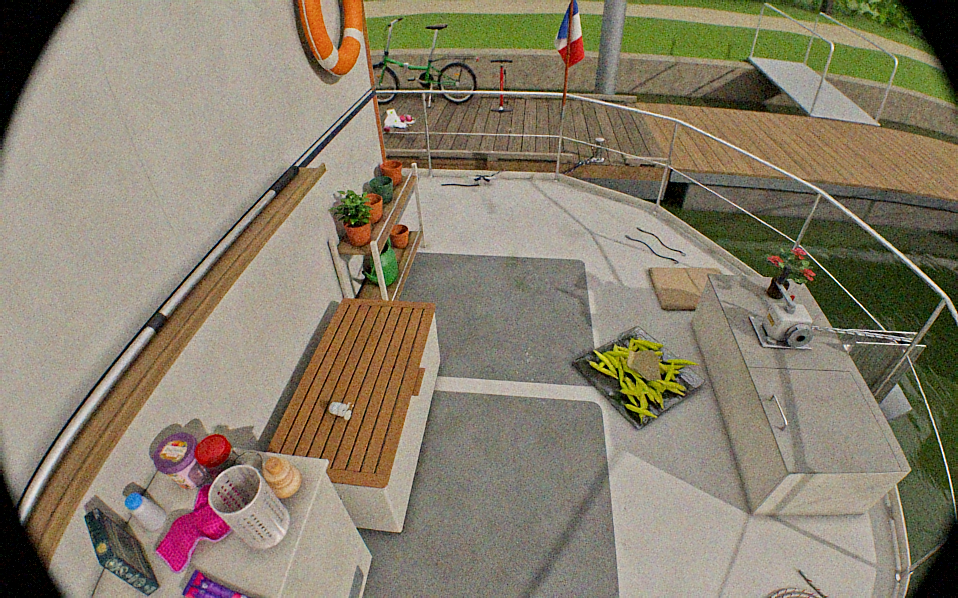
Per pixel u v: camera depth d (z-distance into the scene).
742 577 1.546
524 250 3.158
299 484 1.053
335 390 1.720
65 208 0.814
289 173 1.642
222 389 1.400
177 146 1.132
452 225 3.421
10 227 0.684
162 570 0.915
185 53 1.112
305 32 1.677
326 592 1.178
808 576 1.522
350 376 1.772
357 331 1.964
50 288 0.793
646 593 1.528
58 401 0.816
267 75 1.523
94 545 0.769
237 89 1.364
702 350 2.386
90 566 0.862
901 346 1.833
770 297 2.198
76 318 0.862
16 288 0.710
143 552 0.929
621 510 1.769
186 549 0.925
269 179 1.607
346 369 1.800
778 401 1.664
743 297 2.199
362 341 1.918
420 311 2.059
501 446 1.998
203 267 1.207
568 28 3.123
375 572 1.598
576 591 1.543
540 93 3.488
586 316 2.635
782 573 1.542
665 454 1.954
